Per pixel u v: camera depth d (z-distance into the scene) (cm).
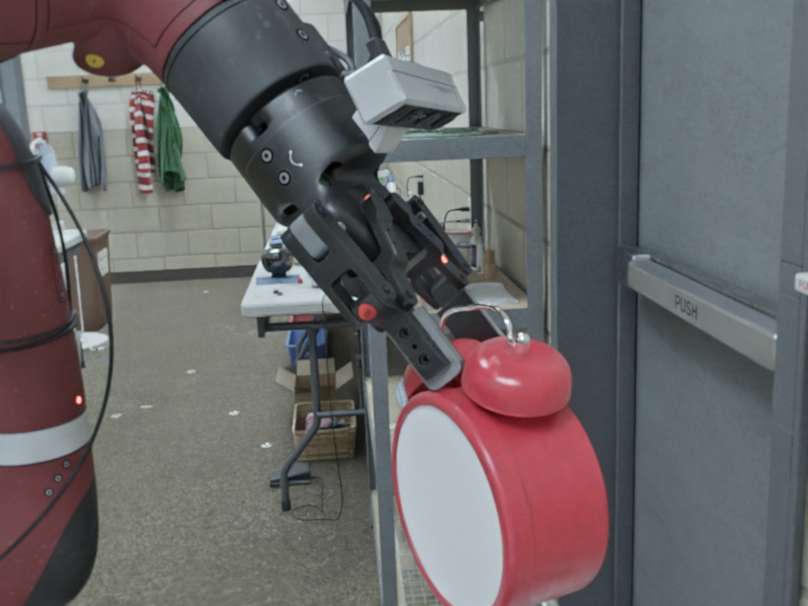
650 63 173.7
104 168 702.5
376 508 279.2
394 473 49.6
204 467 348.5
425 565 48.2
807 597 94.2
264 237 632.2
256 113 47.9
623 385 192.6
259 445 369.0
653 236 177.4
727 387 147.3
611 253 187.6
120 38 49.2
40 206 83.3
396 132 47.8
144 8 47.3
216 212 729.8
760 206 132.3
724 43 141.1
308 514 304.4
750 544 142.1
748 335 121.2
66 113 704.1
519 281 233.2
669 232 168.8
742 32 134.9
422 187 451.9
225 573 267.9
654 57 171.4
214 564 273.5
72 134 708.0
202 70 47.0
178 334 560.0
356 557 274.2
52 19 45.2
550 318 200.7
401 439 48.4
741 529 145.1
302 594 254.6
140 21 47.7
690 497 166.0
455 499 44.0
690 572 168.1
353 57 263.4
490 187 267.5
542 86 196.1
